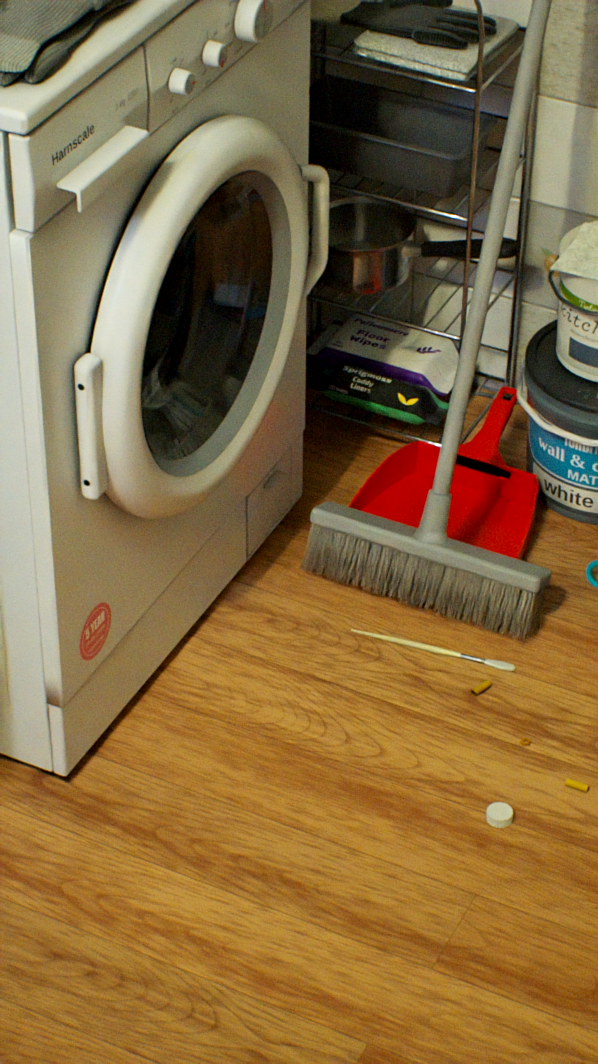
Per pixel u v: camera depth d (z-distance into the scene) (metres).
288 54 2.548
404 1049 2.302
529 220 3.031
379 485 3.010
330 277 3.005
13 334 2.217
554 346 2.966
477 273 2.711
